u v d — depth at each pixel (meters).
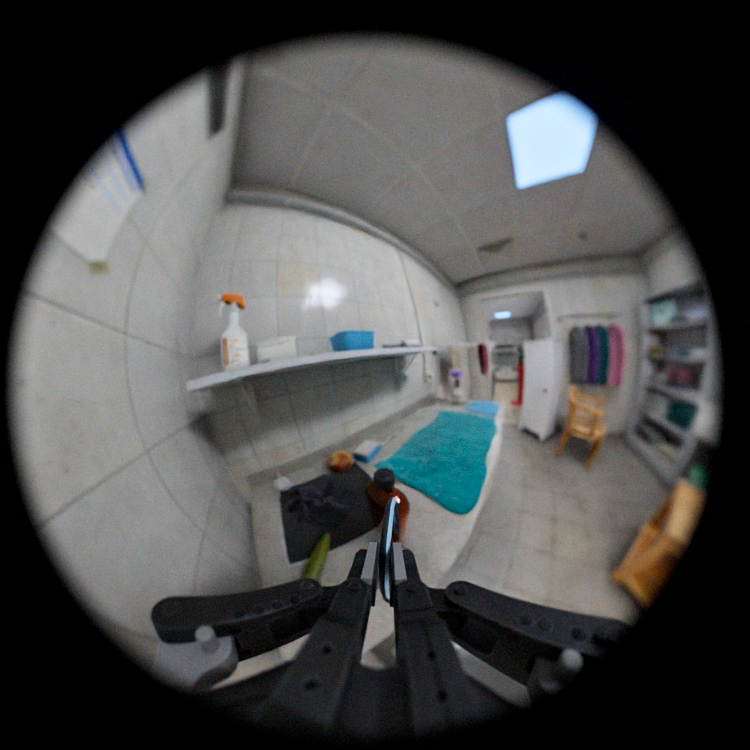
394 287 0.857
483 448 0.416
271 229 0.342
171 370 0.154
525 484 0.661
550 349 0.804
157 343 0.100
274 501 0.334
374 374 0.764
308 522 0.259
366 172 0.260
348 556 0.178
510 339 3.670
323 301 0.567
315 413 0.576
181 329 0.187
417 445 0.571
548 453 0.759
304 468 0.524
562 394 0.881
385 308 0.804
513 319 3.556
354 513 0.299
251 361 0.414
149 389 0.082
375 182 0.338
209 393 0.319
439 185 0.293
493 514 0.601
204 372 0.304
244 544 0.176
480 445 0.438
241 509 0.287
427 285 1.179
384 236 0.733
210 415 0.320
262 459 0.436
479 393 2.090
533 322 2.748
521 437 1.259
